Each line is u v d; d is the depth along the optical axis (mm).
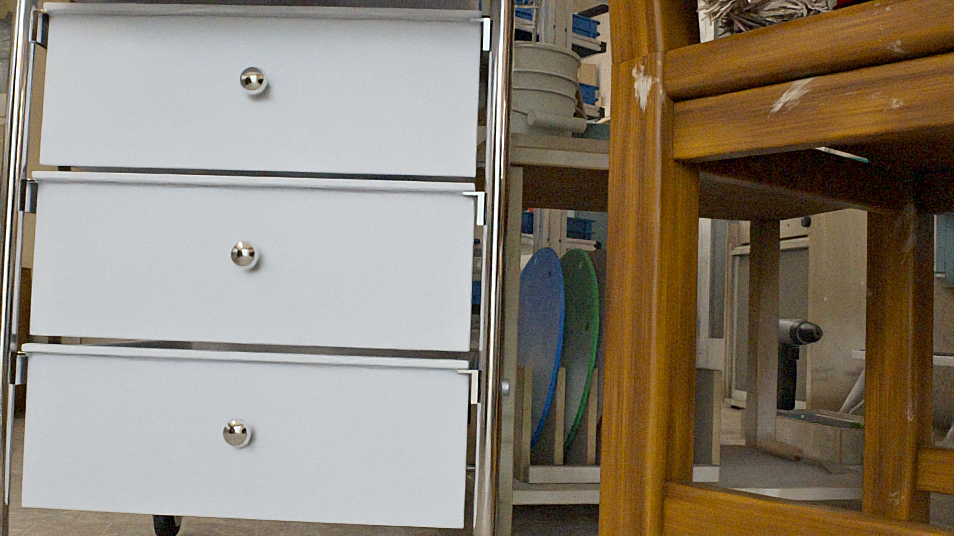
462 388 693
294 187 704
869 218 902
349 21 710
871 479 884
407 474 691
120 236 705
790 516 556
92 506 695
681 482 629
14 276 695
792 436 2032
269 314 699
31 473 697
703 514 603
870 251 899
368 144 704
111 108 710
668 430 634
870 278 897
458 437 692
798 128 568
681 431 643
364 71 707
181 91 710
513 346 1108
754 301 1583
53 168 2399
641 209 642
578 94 1481
